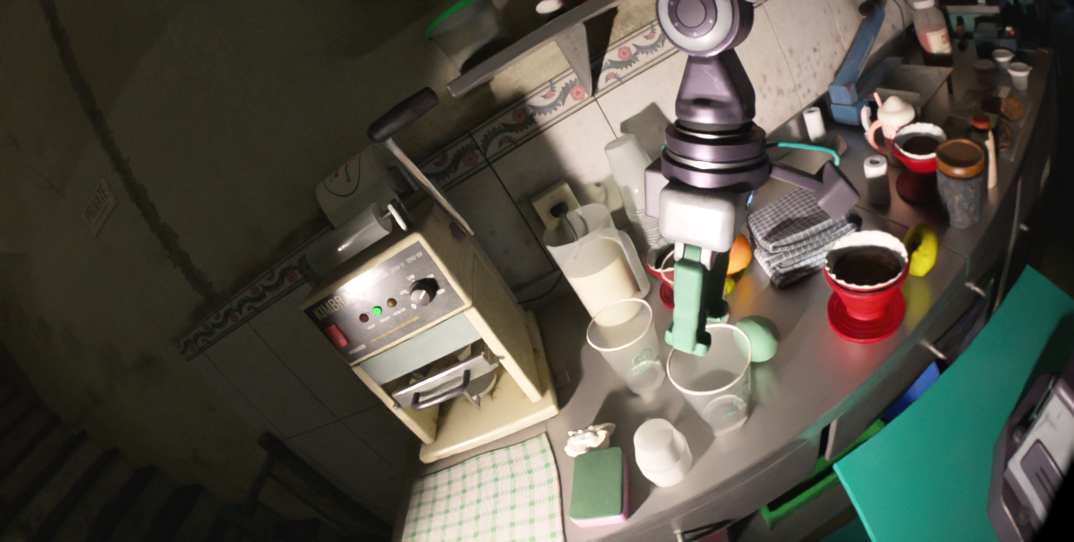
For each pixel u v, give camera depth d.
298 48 0.688
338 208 0.644
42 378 1.231
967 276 0.190
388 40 0.677
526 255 0.802
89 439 1.330
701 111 0.169
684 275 0.199
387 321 0.518
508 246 0.798
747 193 0.180
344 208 0.644
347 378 0.948
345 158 0.758
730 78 0.153
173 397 1.068
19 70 0.703
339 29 0.673
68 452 1.154
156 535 0.993
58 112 0.750
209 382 1.013
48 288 0.983
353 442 1.039
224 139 0.758
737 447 0.310
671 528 0.322
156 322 0.954
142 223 0.844
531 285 0.808
